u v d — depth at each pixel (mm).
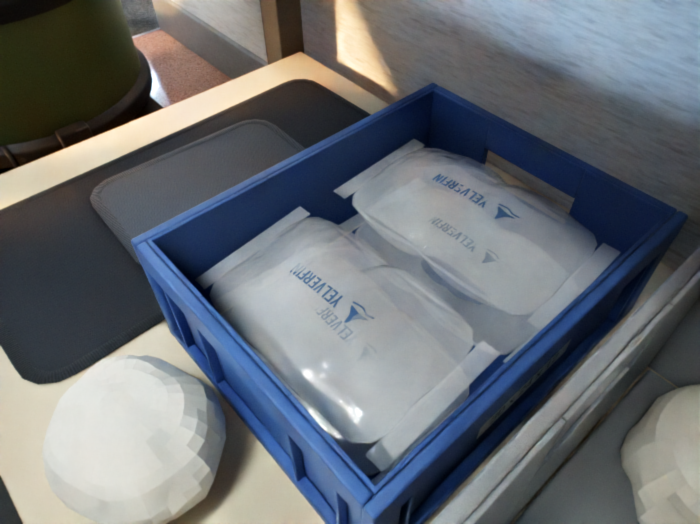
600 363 251
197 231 397
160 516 325
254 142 634
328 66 841
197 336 413
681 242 550
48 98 721
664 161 521
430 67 683
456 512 208
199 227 396
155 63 1121
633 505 362
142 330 465
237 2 946
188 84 1069
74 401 337
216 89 723
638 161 540
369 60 762
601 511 360
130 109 816
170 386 343
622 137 540
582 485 370
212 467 346
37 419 417
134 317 474
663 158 520
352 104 692
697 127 484
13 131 726
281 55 775
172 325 437
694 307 376
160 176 594
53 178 602
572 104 562
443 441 279
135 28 1219
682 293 278
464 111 482
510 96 614
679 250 556
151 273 375
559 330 324
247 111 683
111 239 536
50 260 518
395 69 732
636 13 475
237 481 385
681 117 490
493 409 303
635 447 336
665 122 502
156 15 1197
